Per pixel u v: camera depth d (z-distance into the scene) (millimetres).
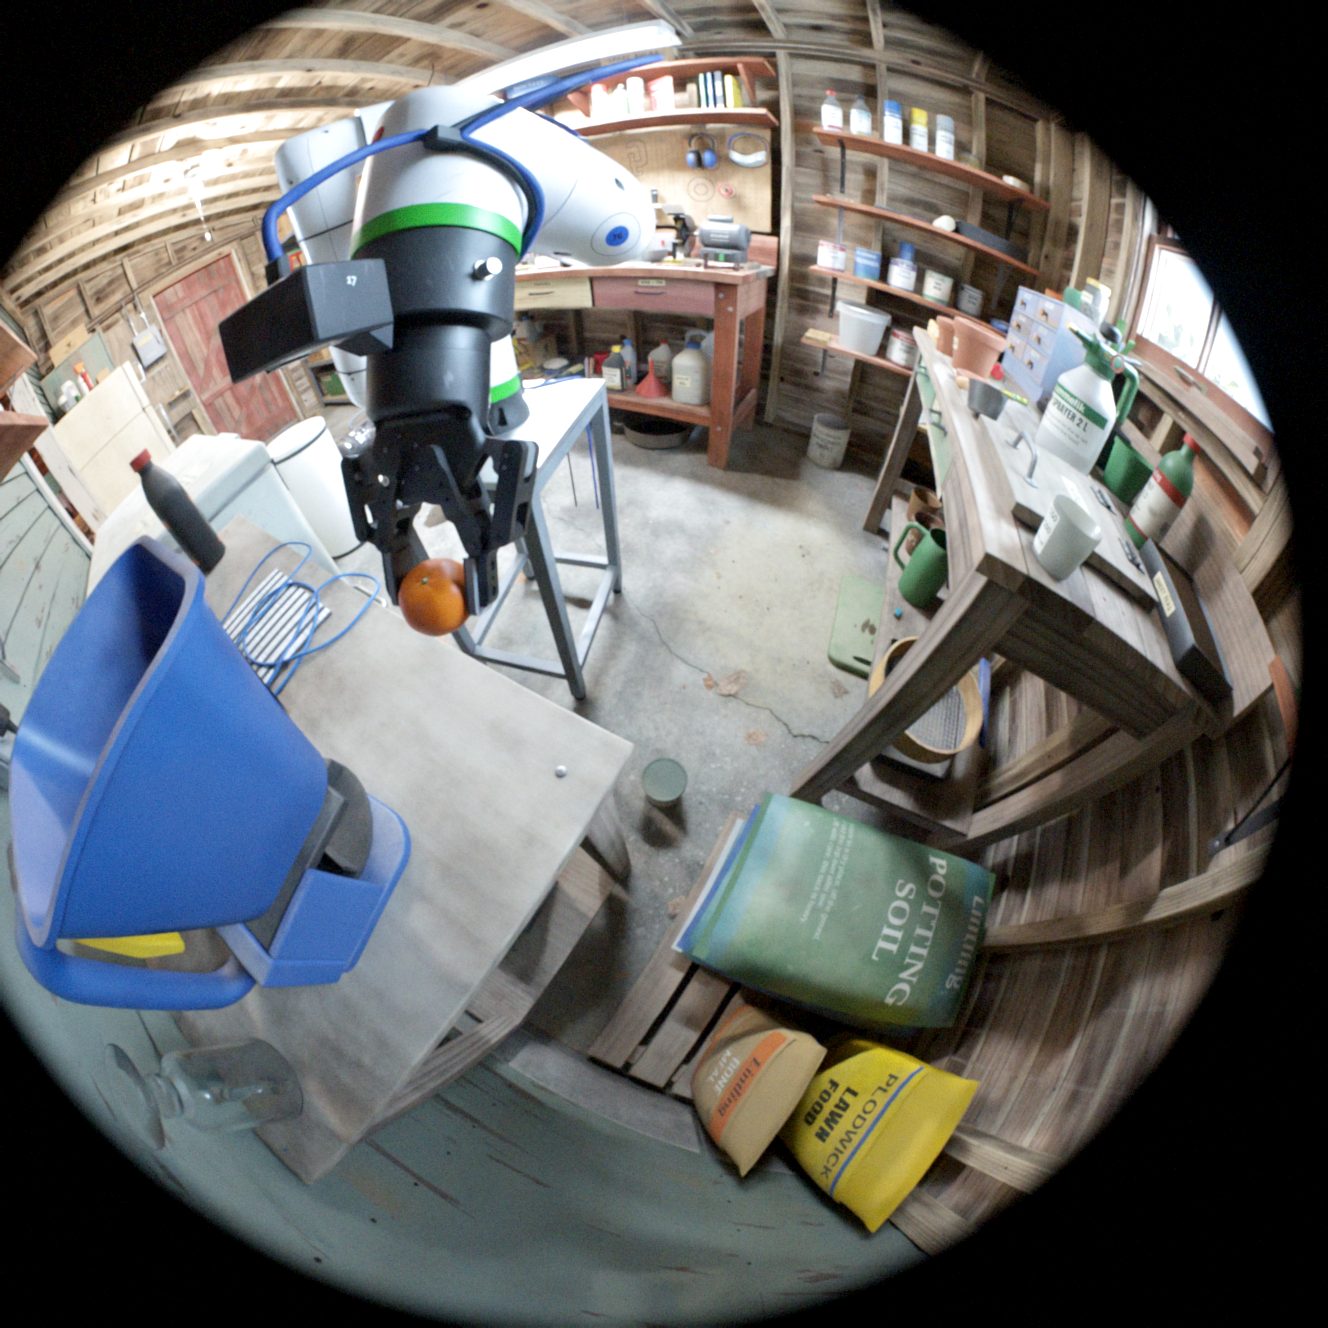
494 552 245
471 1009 602
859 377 1521
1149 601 204
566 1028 703
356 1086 143
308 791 170
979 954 511
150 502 363
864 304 1232
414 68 520
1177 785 186
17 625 239
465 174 119
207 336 1913
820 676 1173
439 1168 176
